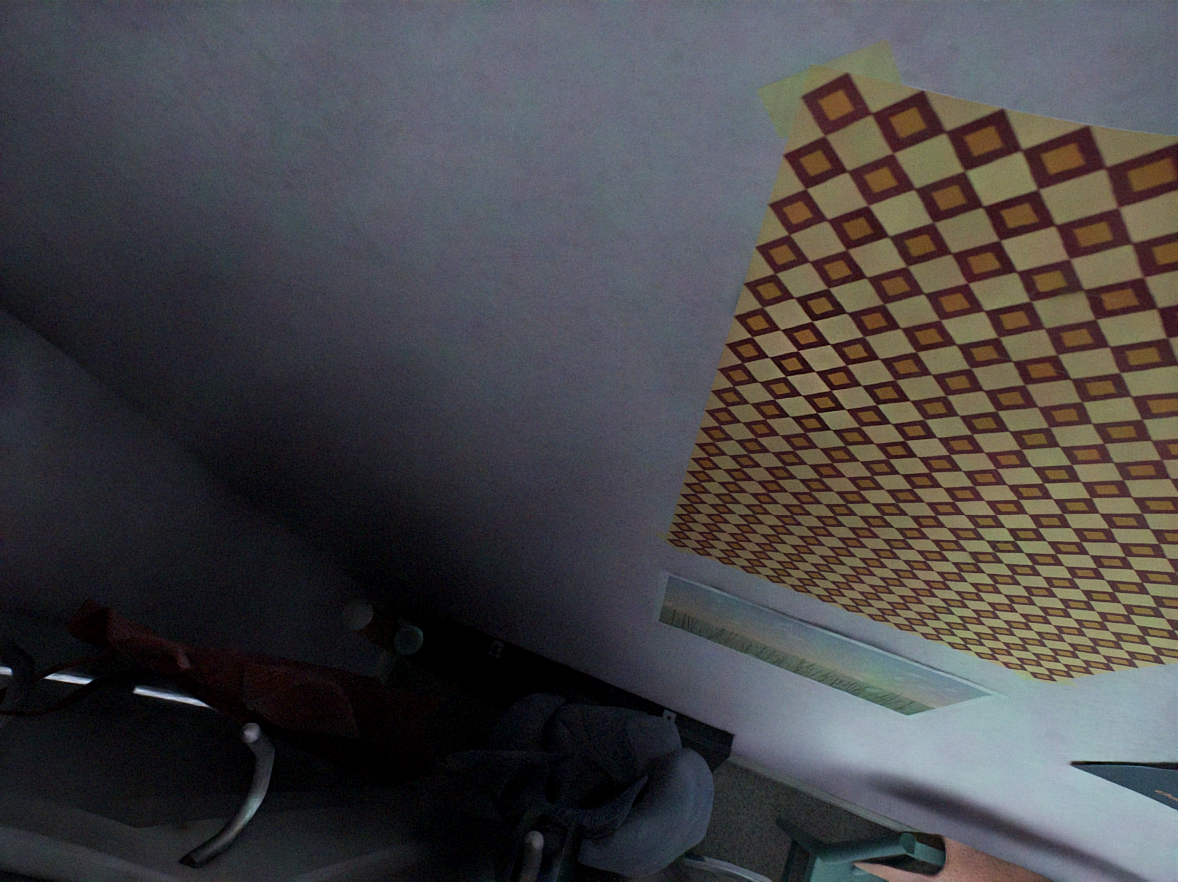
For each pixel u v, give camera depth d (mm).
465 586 1124
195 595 1104
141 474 921
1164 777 594
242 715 608
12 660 379
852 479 360
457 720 1946
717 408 350
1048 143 180
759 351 298
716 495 443
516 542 751
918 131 190
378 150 280
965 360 258
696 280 276
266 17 242
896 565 433
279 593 1337
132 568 959
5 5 296
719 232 249
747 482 409
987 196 199
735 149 217
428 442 570
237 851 422
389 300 384
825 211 224
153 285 495
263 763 363
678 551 571
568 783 479
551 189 262
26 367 732
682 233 256
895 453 325
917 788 1172
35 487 785
